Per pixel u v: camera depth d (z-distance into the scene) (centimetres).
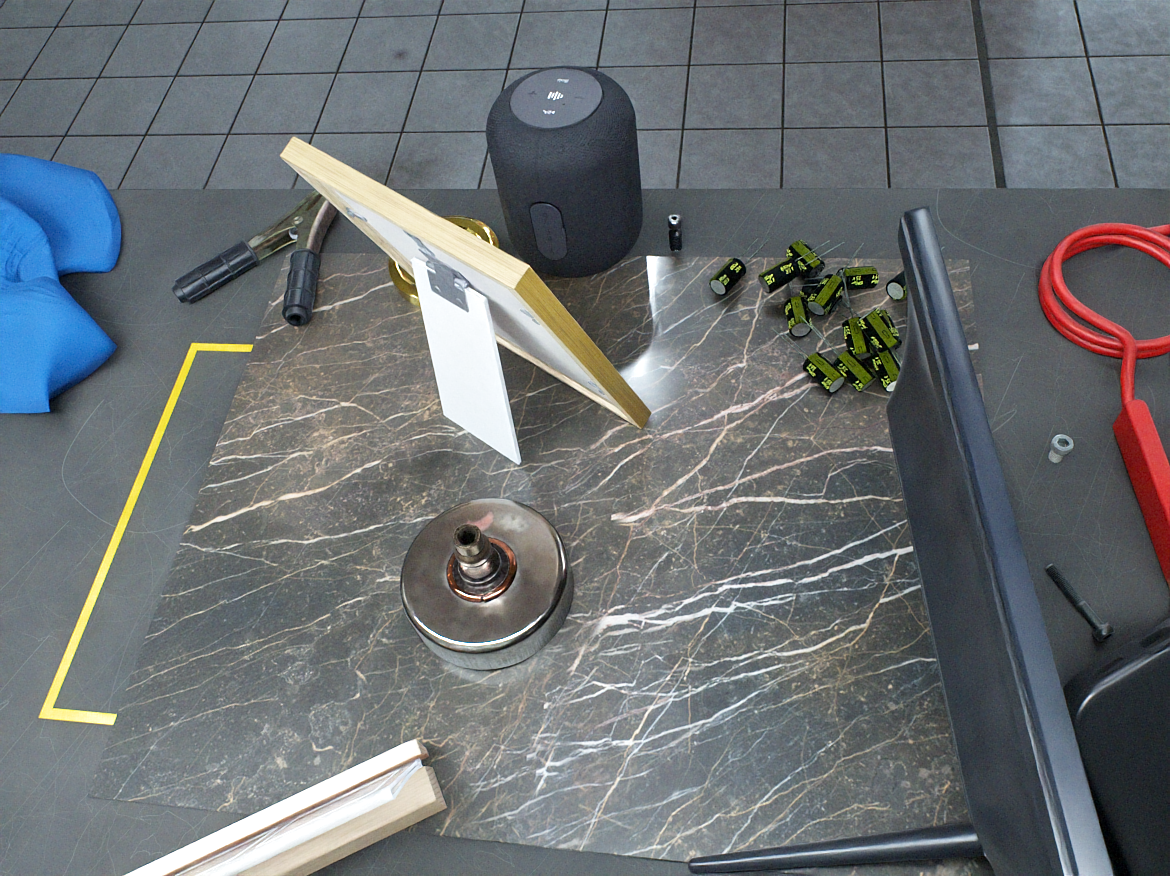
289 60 227.0
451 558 48.0
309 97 218.9
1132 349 50.9
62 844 45.7
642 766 44.2
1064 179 180.2
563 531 51.0
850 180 186.3
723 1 220.0
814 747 43.8
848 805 42.3
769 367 55.0
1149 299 54.9
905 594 47.1
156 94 226.0
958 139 188.8
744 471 51.6
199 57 231.7
